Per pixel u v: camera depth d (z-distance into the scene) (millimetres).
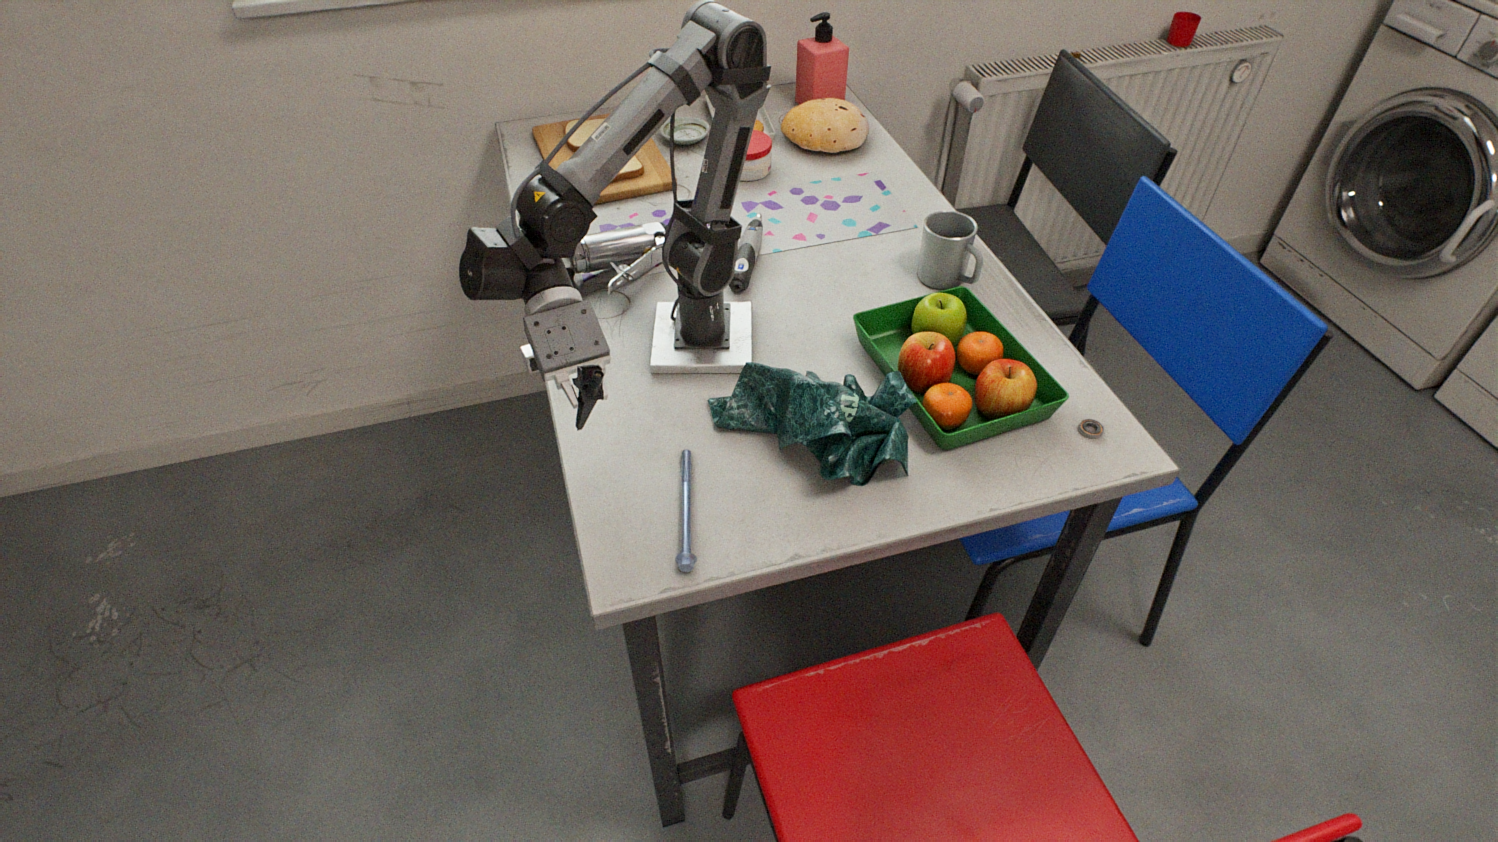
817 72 1674
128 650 1738
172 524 1962
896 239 1430
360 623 1779
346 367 2056
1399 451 2104
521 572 1866
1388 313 2262
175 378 1947
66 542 1927
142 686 1682
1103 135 1675
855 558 998
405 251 1892
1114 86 2006
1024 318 1282
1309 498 2001
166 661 1720
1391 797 1524
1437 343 2153
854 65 1890
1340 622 1771
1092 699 1655
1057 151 1821
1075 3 1938
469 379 2186
